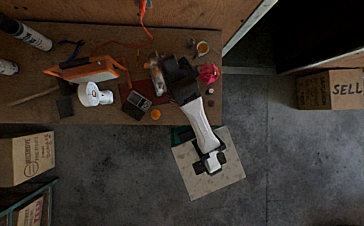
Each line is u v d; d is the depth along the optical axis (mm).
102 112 741
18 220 1228
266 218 1734
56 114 727
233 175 850
